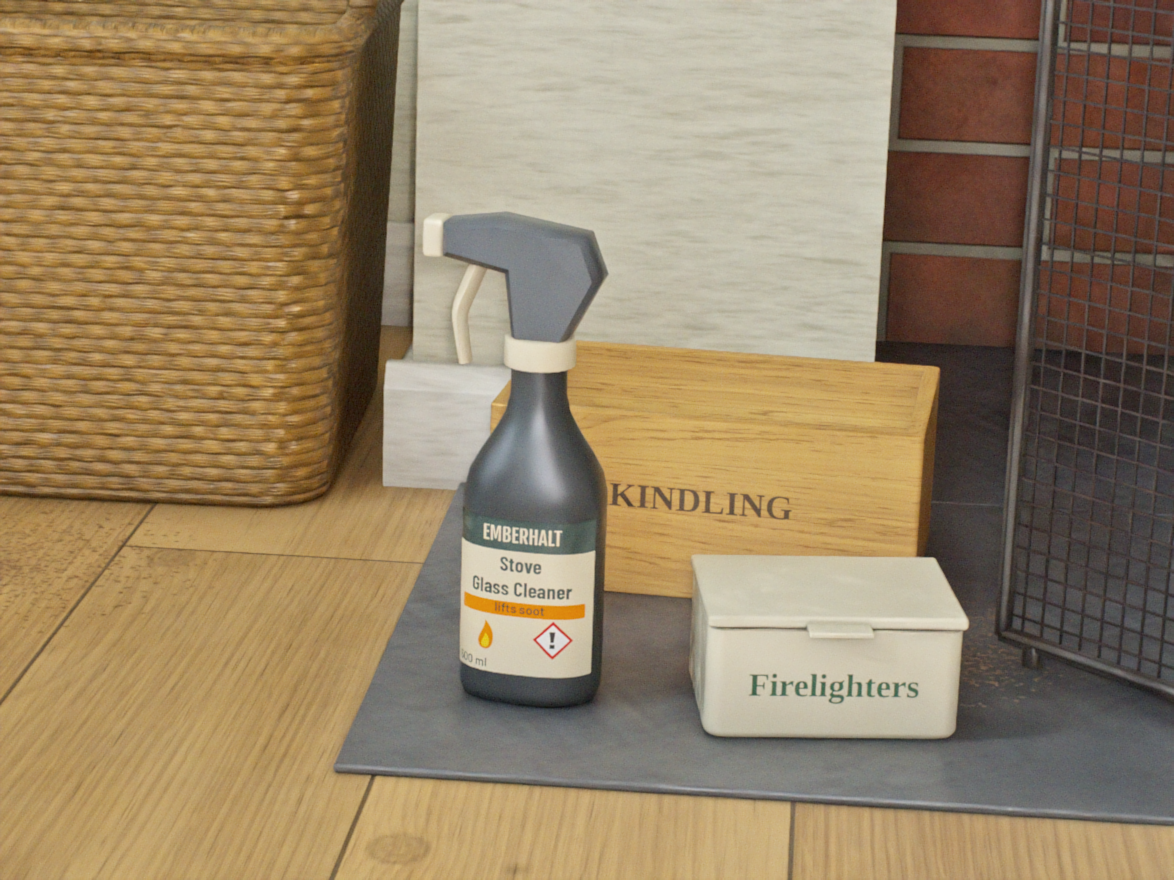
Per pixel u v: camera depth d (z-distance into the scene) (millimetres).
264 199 1624
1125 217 2068
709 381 1654
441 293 1718
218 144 1615
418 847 1234
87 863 1208
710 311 1707
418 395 1721
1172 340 2089
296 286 1645
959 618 1339
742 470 1517
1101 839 1265
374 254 1847
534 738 1344
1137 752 1351
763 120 1674
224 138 1614
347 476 1755
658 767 1315
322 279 1654
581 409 1525
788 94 1668
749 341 1710
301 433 1677
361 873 1207
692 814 1277
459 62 1680
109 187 1627
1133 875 1230
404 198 2115
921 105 2059
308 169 1625
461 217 1351
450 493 1728
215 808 1267
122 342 1655
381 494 1721
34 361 1662
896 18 2044
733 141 1678
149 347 1655
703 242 1696
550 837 1248
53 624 1486
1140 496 1750
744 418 1656
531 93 1681
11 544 1609
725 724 1348
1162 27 2030
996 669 1453
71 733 1345
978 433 1875
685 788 1296
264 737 1348
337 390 1709
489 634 1374
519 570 1361
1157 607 1553
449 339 1726
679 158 1684
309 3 1905
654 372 1658
